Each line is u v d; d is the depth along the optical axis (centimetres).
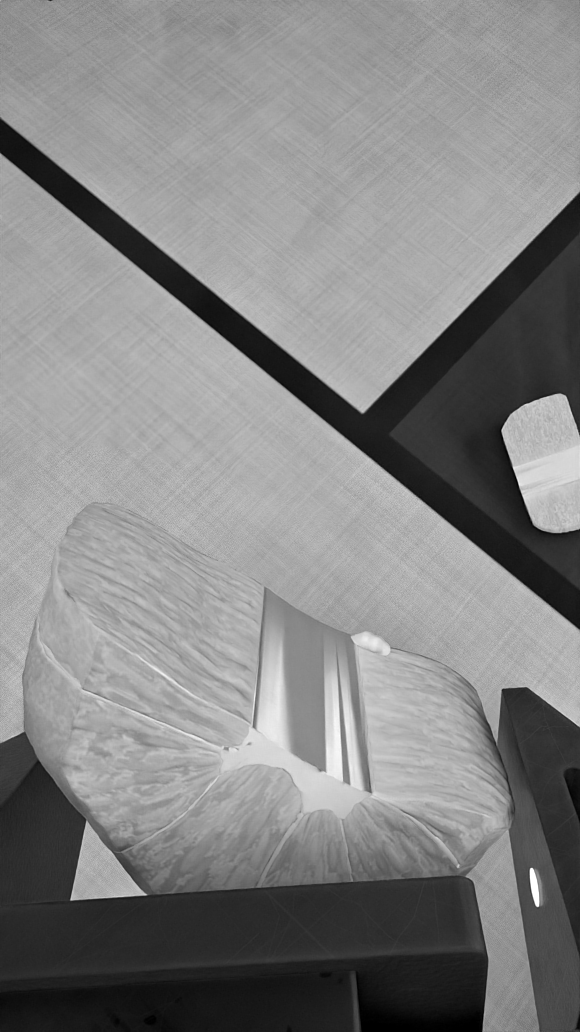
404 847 10.8
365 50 61.3
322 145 57.5
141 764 10.3
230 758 10.3
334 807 10.5
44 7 58.9
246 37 60.3
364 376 51.2
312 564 46.3
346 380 50.9
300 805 10.5
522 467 46.9
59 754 10.3
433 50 62.1
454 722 12.5
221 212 54.4
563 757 12.0
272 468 48.2
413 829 10.7
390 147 58.2
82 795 10.4
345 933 7.6
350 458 49.0
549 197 58.3
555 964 11.0
